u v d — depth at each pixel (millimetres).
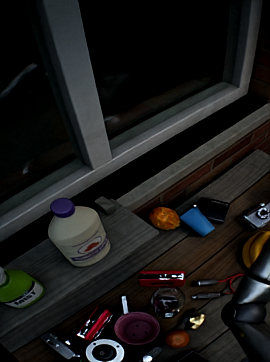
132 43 1791
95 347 743
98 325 835
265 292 645
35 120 1829
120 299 959
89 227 569
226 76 1052
